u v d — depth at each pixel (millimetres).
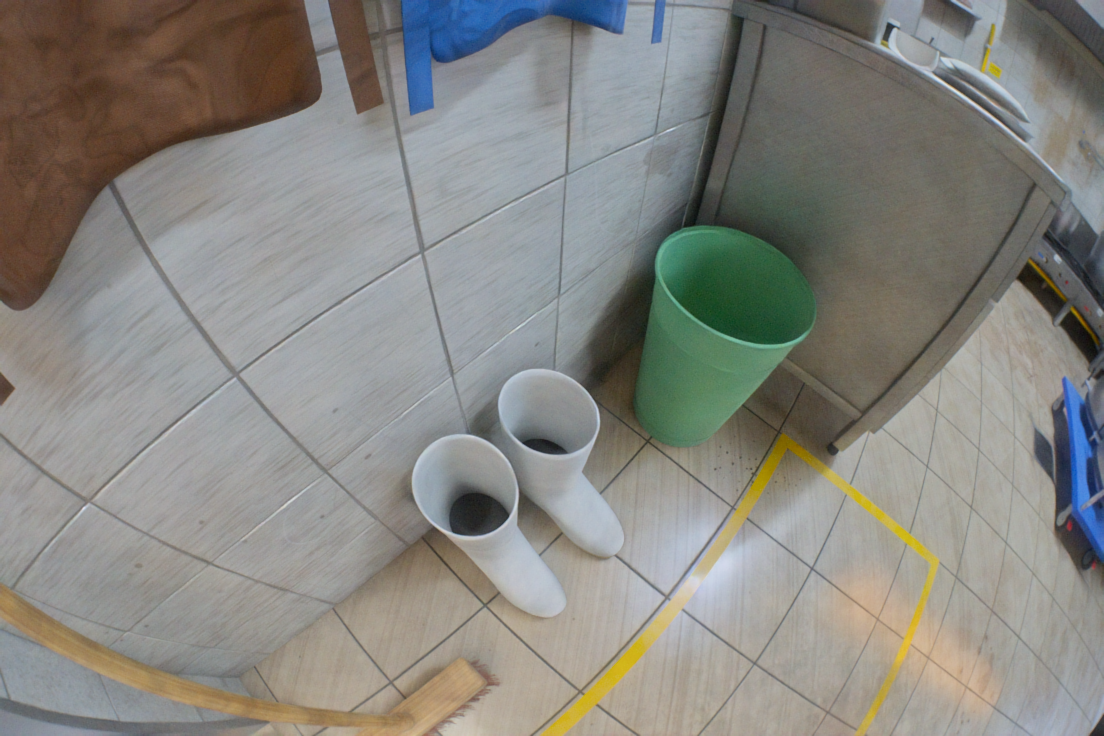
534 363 707
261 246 259
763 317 789
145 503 261
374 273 357
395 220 341
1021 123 1129
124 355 203
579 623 680
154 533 280
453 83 296
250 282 266
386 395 465
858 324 677
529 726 549
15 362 123
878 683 492
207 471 312
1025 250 319
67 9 54
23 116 63
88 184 122
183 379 255
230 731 380
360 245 328
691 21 455
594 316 783
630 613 689
